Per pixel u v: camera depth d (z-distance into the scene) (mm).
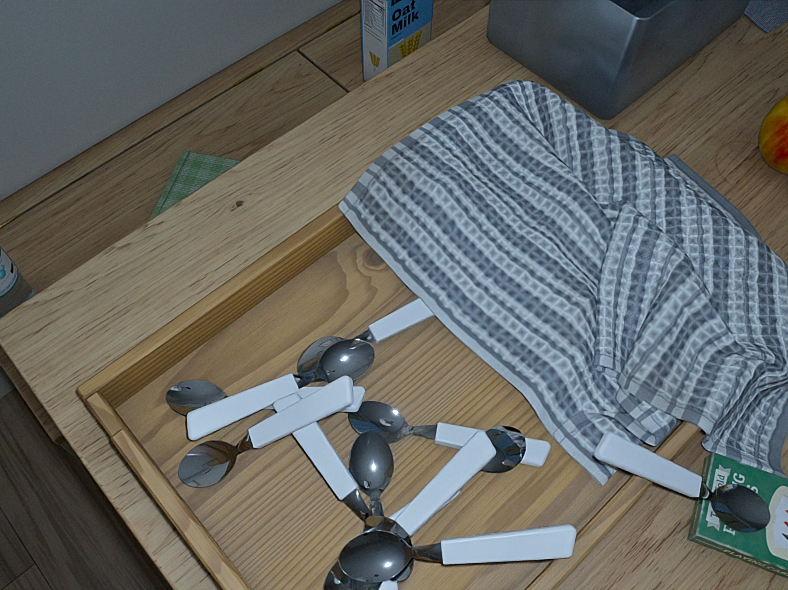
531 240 577
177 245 630
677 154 686
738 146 692
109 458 534
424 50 755
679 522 513
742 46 764
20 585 1196
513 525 501
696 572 496
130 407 543
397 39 1058
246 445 504
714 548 499
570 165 623
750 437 540
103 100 1049
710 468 515
